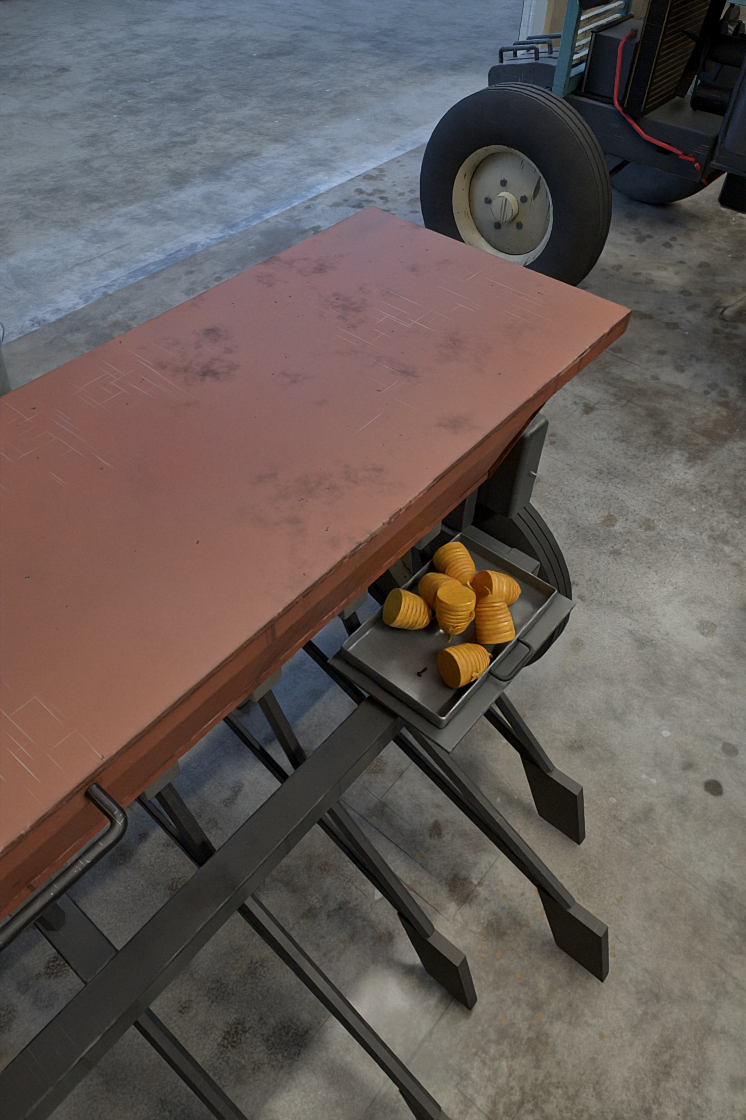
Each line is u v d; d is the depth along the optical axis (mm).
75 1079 888
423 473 770
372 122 4216
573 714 1809
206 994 1410
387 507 738
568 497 2294
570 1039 1374
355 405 841
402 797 1667
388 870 1267
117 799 869
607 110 2789
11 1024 1374
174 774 1023
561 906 1333
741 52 2530
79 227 3355
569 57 2723
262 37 5179
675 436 2490
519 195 2680
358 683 1176
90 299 2971
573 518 2236
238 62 4833
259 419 822
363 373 880
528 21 4381
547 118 2416
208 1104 1066
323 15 5545
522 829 1625
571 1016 1398
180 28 5278
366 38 5206
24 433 800
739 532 2211
